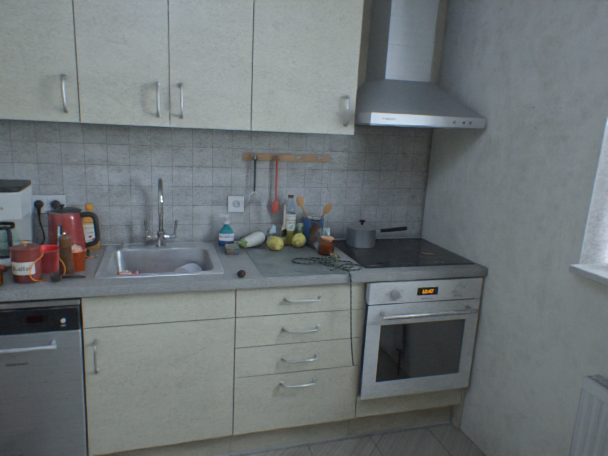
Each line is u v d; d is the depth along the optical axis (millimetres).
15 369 1796
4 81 1802
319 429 2335
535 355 1998
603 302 1691
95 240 2135
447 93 2325
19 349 1728
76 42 1837
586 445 1656
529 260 2019
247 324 2031
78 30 1830
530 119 2004
